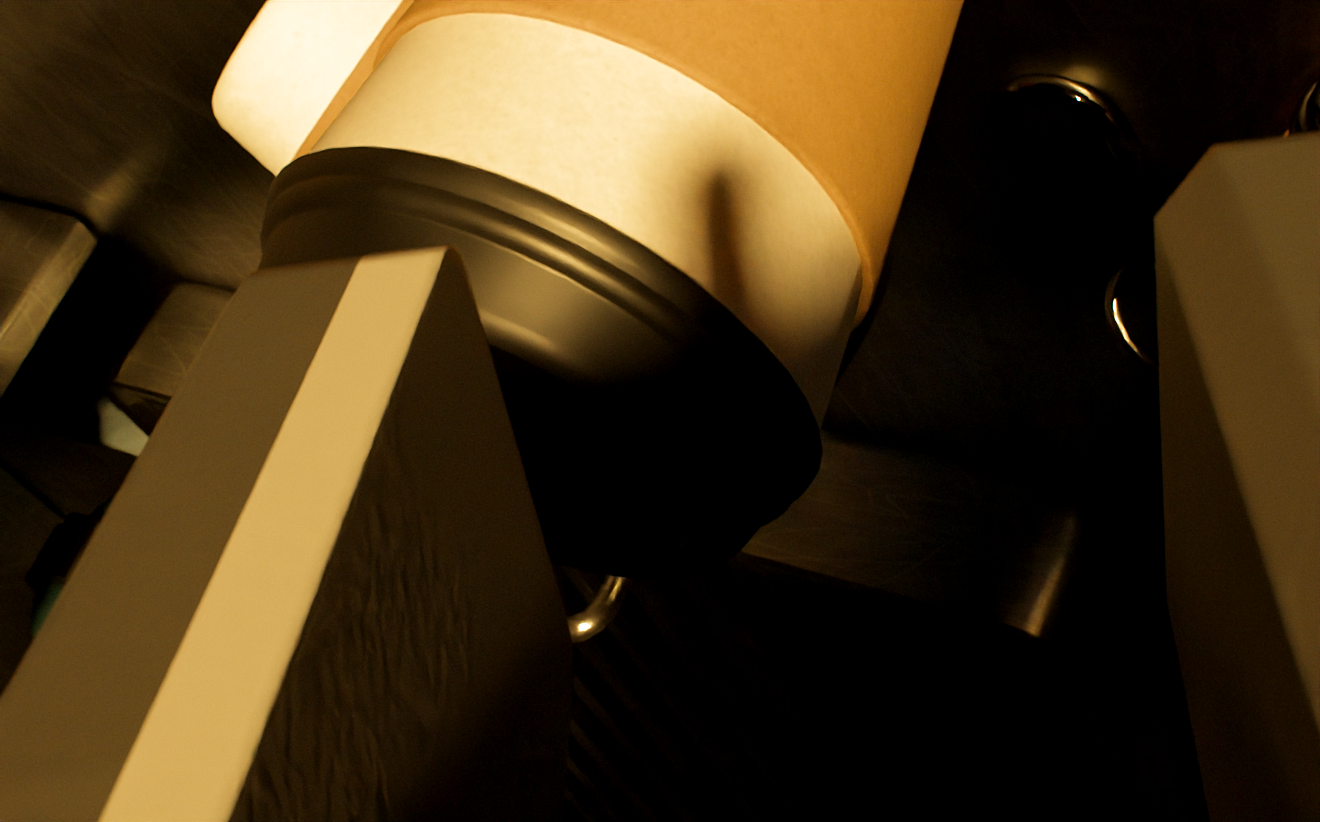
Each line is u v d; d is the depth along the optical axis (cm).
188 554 5.0
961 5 22.8
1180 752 50.5
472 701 6.1
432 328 6.1
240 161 43.7
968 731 55.3
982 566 39.3
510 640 6.7
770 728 54.3
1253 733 5.1
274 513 5.1
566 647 7.6
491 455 6.7
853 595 41.7
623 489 20.6
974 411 39.1
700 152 18.9
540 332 18.1
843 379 40.3
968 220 33.2
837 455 41.7
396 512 5.5
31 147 48.2
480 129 18.7
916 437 41.2
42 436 72.1
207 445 5.5
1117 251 31.2
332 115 29.5
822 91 19.8
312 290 6.3
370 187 18.7
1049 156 30.6
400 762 5.3
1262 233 5.5
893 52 20.8
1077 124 29.6
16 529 79.5
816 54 19.9
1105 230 31.0
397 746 5.3
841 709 48.9
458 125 18.8
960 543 39.7
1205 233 5.8
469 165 18.4
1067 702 40.4
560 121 18.7
